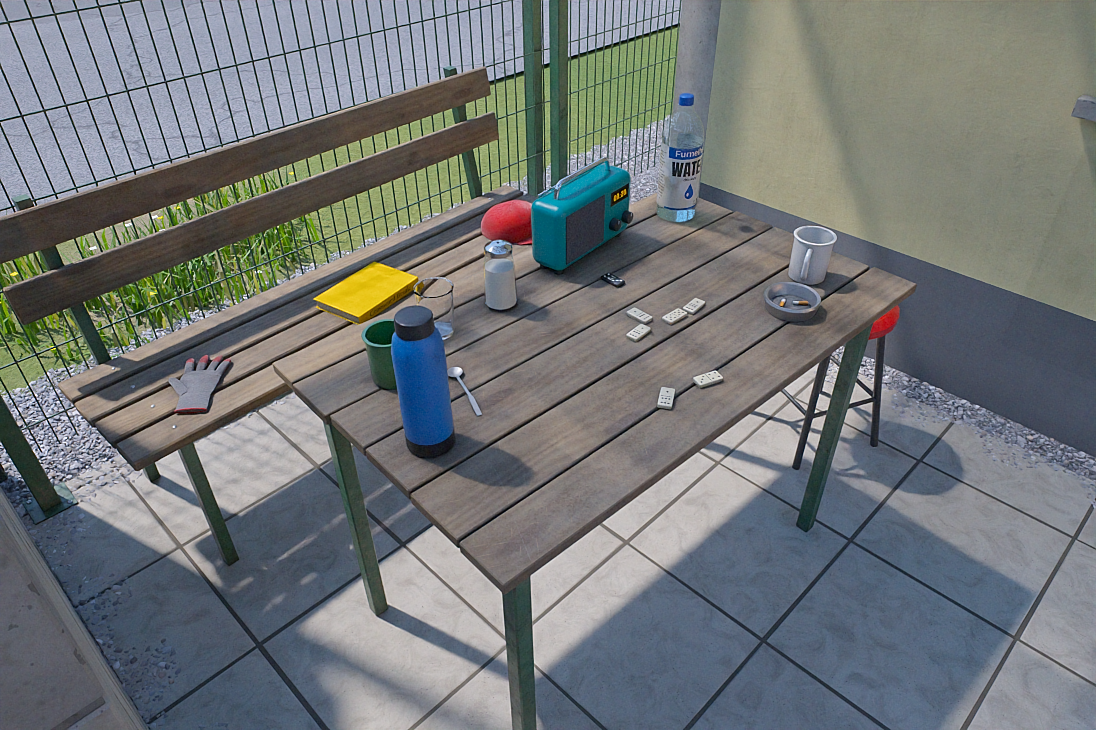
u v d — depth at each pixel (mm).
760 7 2339
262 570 1940
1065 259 2049
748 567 1931
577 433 1235
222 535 1890
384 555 1974
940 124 2122
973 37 1973
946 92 2076
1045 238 2061
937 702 1648
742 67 2469
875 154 2288
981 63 1986
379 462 1187
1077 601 1841
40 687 549
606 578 1908
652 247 1715
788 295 1539
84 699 581
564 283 1598
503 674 1708
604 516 1109
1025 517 2050
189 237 1958
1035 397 2269
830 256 1559
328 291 2096
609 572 1923
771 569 1925
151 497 2140
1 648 515
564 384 1332
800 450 2163
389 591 1885
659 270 1633
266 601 1867
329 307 2054
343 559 1964
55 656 547
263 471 2216
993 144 2050
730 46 2467
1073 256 2033
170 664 1738
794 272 1582
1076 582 1884
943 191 2196
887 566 1928
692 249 1703
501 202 2589
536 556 1042
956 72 2037
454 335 1455
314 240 3352
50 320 2826
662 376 1349
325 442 2311
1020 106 1967
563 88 2819
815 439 2297
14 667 528
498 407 1286
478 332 1462
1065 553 1957
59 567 1953
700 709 1642
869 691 1669
